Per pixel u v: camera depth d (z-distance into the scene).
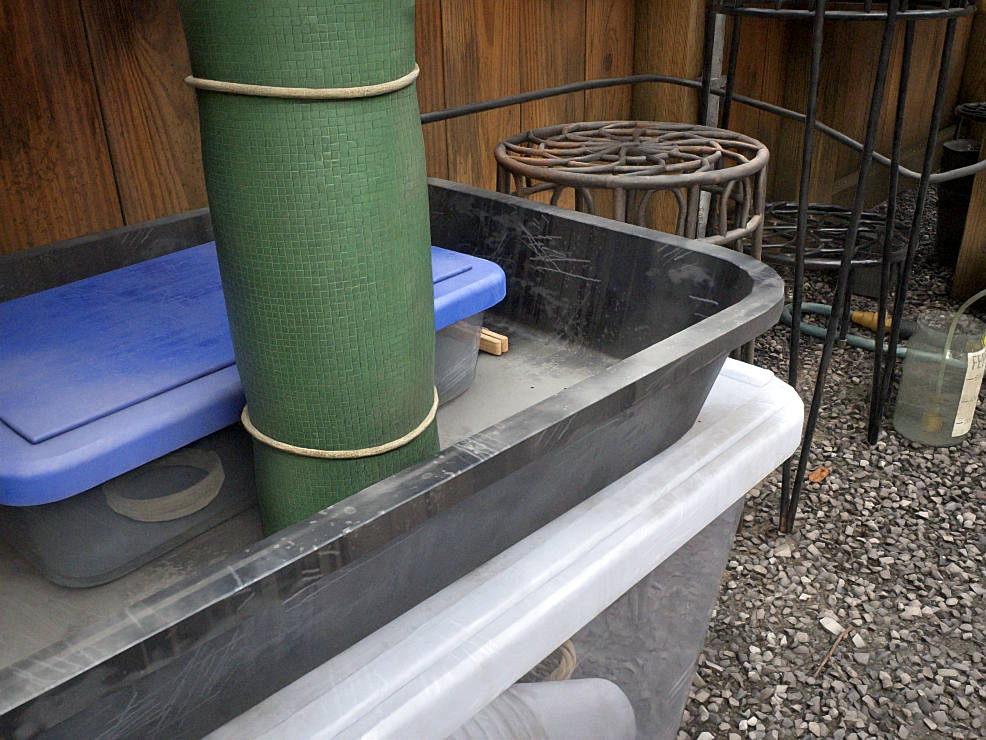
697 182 0.698
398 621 0.384
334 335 0.331
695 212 0.708
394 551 0.348
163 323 0.467
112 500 0.439
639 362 0.403
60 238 0.748
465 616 0.377
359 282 0.326
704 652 0.843
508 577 0.399
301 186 0.305
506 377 0.586
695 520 0.472
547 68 1.156
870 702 0.774
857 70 1.928
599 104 1.262
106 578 0.408
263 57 0.288
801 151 1.705
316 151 0.302
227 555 0.422
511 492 0.391
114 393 0.394
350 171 0.308
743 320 0.444
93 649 0.246
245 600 0.272
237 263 0.326
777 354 1.437
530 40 1.117
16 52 0.681
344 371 0.338
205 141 0.316
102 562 0.393
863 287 1.628
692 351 0.416
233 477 0.484
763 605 0.899
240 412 0.408
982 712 0.766
